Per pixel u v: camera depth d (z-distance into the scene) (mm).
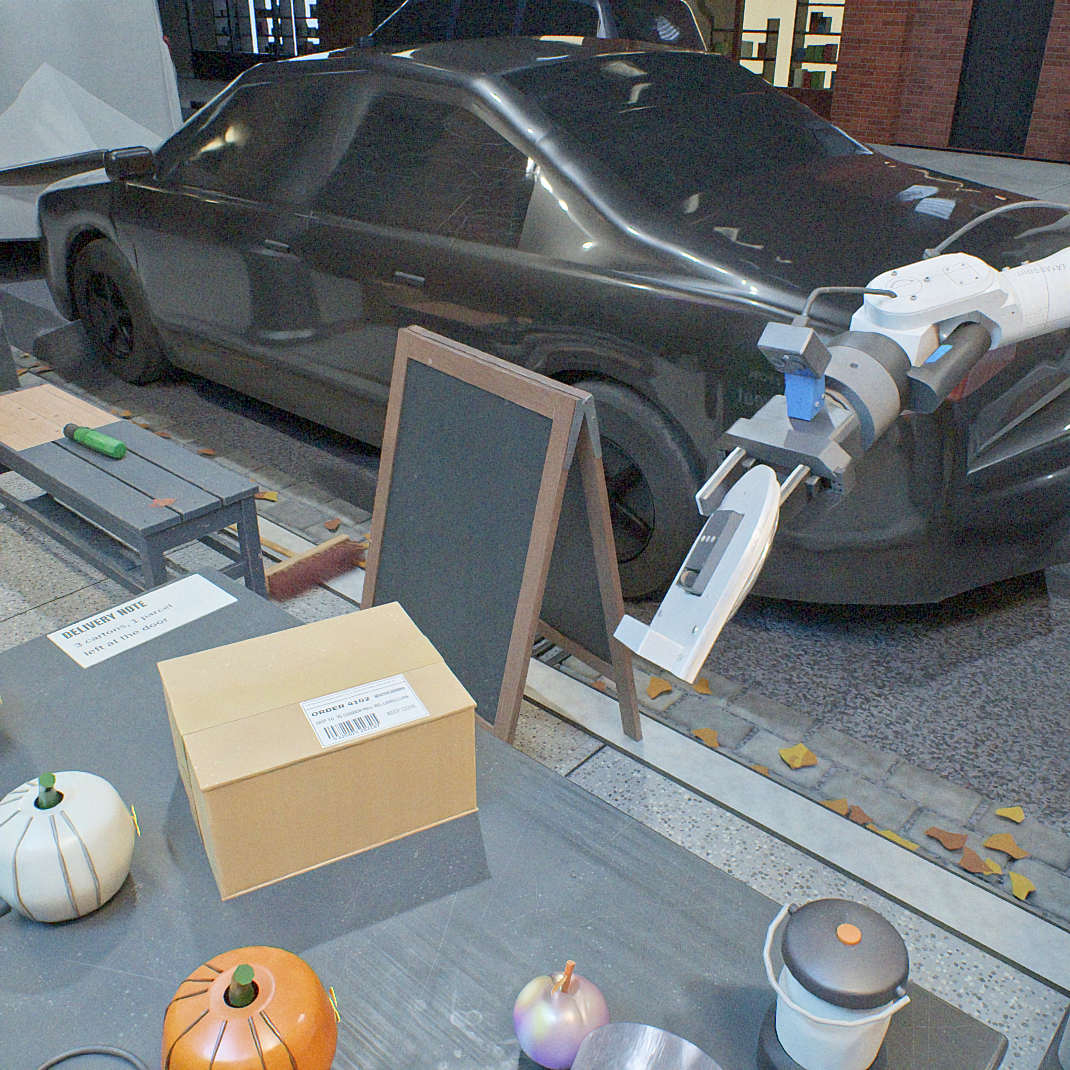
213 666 979
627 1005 800
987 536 2457
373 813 929
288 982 699
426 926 867
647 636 719
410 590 2209
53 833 823
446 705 929
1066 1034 1534
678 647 720
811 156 3324
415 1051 762
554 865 930
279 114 3479
